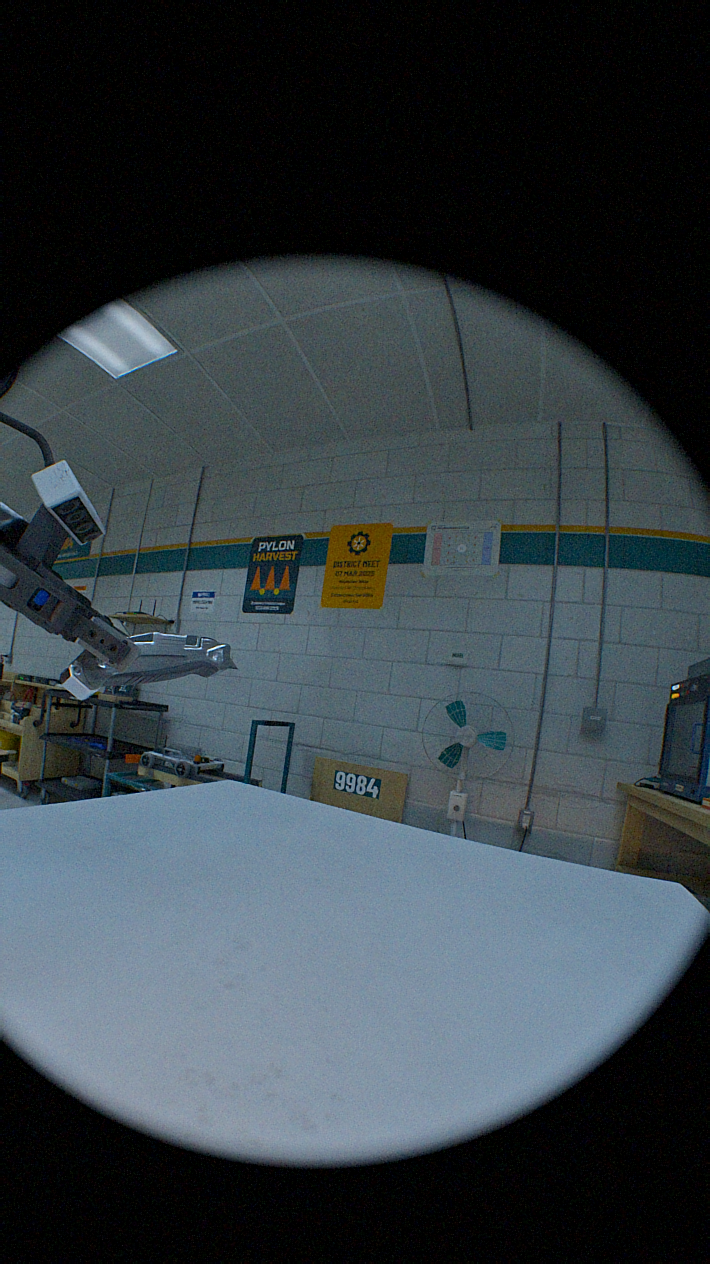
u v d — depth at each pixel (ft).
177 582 10.322
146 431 8.805
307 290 4.866
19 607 0.716
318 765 8.226
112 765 10.950
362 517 8.258
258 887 1.924
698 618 5.666
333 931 1.612
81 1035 0.863
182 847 2.282
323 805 3.846
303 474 8.927
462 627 7.303
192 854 2.204
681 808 3.760
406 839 3.095
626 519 6.188
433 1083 0.880
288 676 8.770
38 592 0.817
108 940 1.296
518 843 6.687
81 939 1.265
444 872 2.468
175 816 2.840
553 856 6.435
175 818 2.794
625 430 6.159
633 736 6.039
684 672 5.742
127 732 10.764
